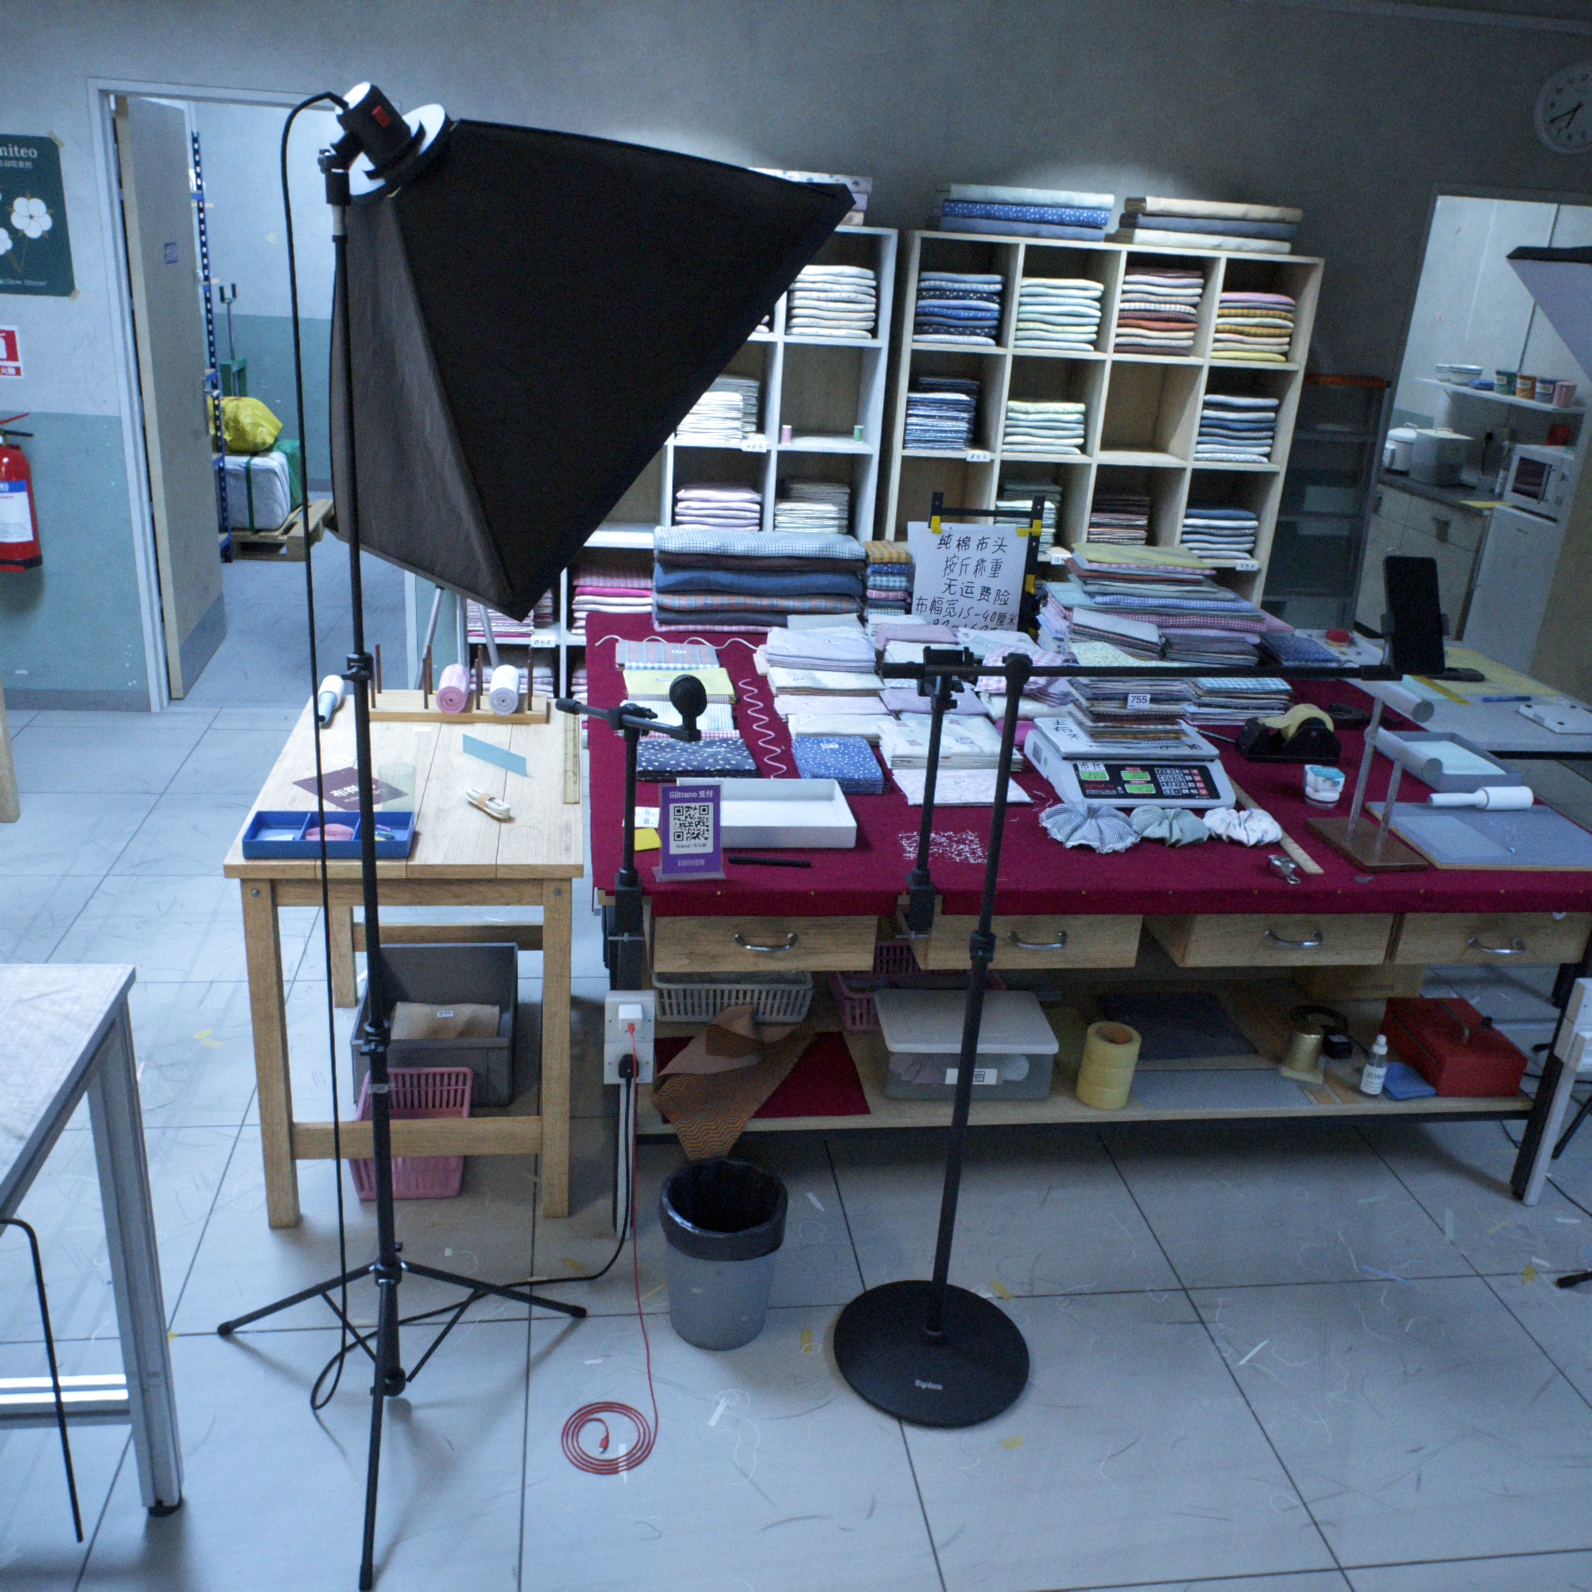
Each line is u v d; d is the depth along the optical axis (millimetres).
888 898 2481
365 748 1925
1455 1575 2164
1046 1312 2634
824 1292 2646
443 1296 2573
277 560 7457
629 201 1758
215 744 4995
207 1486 2169
